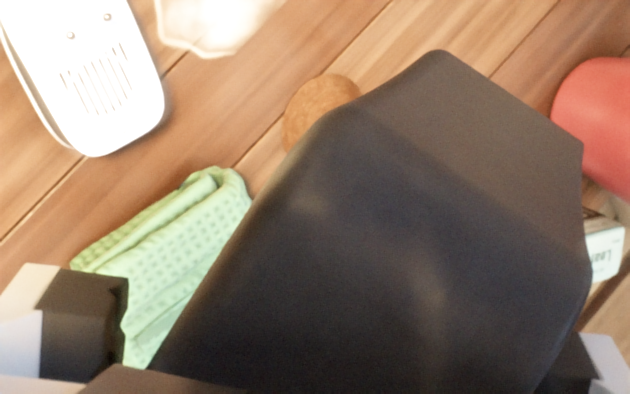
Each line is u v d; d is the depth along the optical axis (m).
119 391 0.097
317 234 0.122
